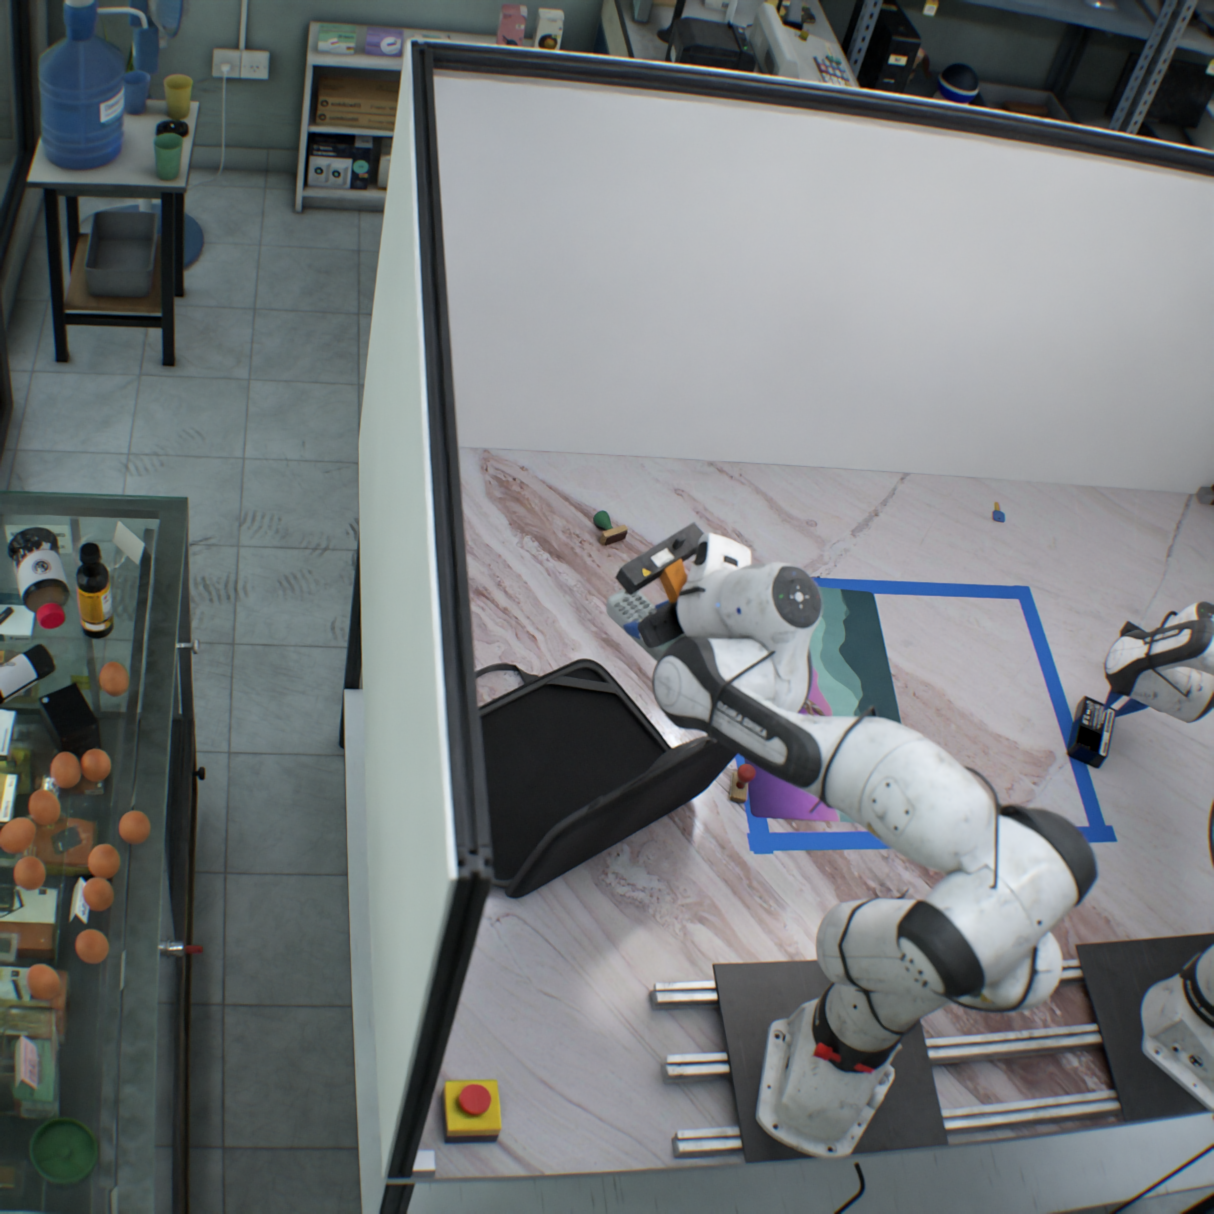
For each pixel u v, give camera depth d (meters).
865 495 2.740
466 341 2.434
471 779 1.235
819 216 2.305
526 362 2.485
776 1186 2.539
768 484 2.709
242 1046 2.758
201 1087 2.686
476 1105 1.781
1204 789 2.433
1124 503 2.877
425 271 1.650
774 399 2.614
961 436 2.739
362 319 4.170
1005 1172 2.623
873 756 1.432
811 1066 1.845
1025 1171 2.630
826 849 2.219
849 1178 2.570
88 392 3.794
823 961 1.676
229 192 4.451
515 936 2.032
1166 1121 2.742
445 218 2.234
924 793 1.376
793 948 2.099
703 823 2.210
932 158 2.234
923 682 2.471
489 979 1.983
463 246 2.280
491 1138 1.817
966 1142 1.945
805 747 1.460
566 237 2.289
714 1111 1.914
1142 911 2.245
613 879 2.120
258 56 4.199
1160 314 2.538
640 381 2.547
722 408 2.619
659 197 2.247
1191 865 2.321
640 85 2.051
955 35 4.414
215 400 3.858
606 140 2.154
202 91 4.298
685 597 1.723
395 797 1.656
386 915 1.745
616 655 2.387
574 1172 1.825
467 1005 1.951
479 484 2.574
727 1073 1.926
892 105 2.115
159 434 3.744
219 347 3.992
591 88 2.080
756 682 1.605
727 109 2.132
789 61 3.544
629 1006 1.994
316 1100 2.718
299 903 2.983
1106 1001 2.084
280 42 4.204
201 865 2.993
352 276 4.286
